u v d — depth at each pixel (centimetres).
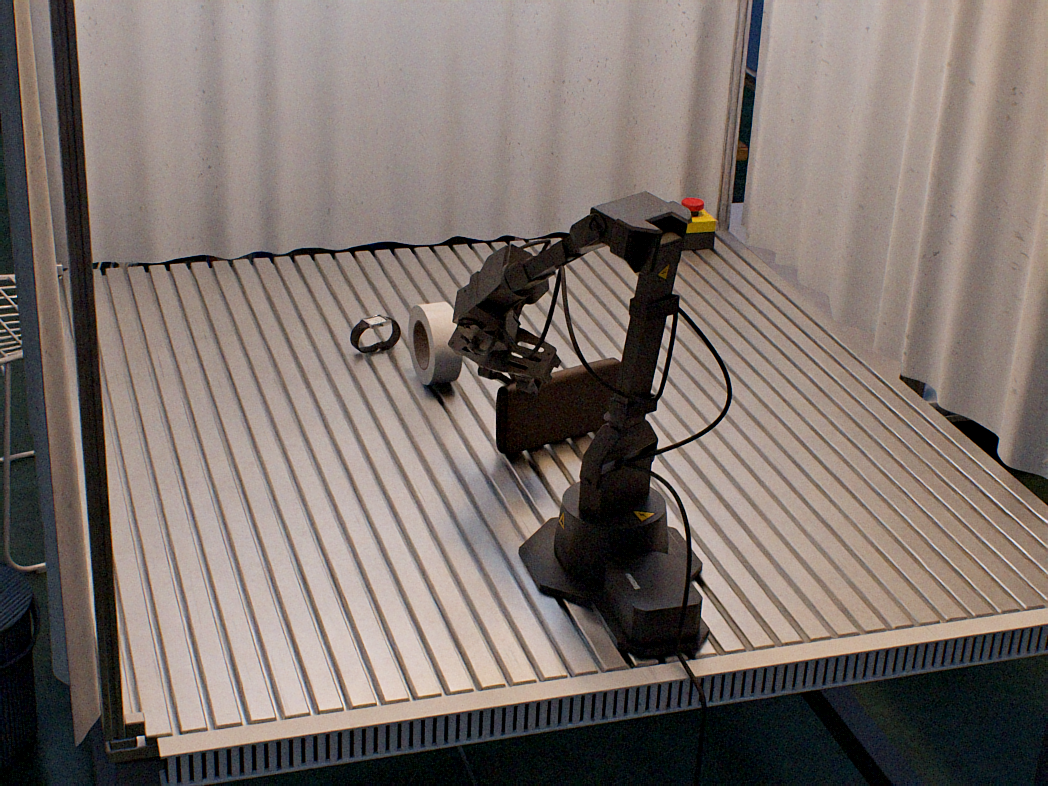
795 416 242.5
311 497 215.0
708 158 309.7
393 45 283.2
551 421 228.9
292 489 216.6
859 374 256.6
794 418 241.9
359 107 284.8
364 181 291.1
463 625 190.3
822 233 282.7
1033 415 226.9
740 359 259.6
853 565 206.0
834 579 202.9
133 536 206.7
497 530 209.7
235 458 223.4
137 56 269.4
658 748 300.0
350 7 276.6
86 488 156.3
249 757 171.0
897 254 256.5
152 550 201.7
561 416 229.6
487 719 178.1
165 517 209.1
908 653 192.5
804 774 295.3
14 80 153.8
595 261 294.2
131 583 195.0
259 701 175.9
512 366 217.3
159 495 214.8
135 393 239.8
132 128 274.4
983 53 230.9
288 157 284.3
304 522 209.3
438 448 228.6
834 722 275.2
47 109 269.2
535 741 300.2
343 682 179.7
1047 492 393.3
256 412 235.8
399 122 288.9
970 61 234.6
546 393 226.4
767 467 228.0
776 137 294.9
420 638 189.8
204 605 191.6
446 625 192.3
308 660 182.9
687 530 182.0
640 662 185.4
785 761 298.3
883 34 254.3
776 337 267.9
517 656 185.4
